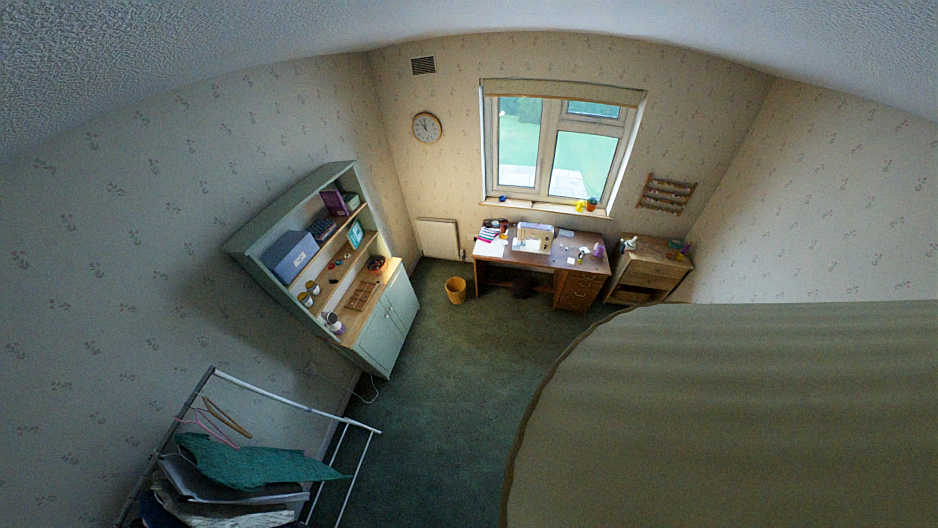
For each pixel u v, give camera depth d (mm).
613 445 90
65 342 285
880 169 371
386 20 665
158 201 557
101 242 389
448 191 2367
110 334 422
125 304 475
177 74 398
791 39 285
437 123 1809
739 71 917
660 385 94
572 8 597
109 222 406
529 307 2569
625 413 98
